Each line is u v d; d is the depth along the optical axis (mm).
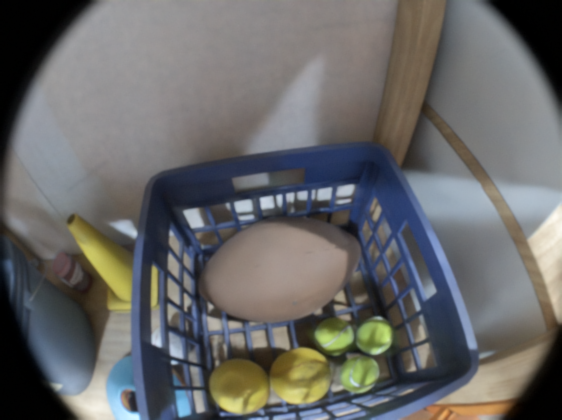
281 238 369
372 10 274
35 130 260
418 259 523
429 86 365
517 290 245
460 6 212
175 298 492
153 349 248
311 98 392
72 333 339
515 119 212
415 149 464
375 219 597
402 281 511
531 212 217
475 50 232
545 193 188
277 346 443
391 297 492
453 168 366
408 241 557
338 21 288
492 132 261
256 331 460
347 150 382
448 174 382
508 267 266
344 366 372
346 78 371
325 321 413
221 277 366
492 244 299
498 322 281
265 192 427
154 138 378
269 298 350
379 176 410
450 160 369
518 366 162
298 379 320
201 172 363
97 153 357
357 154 392
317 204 622
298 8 264
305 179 422
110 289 469
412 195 326
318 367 336
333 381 402
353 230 574
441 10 214
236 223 481
